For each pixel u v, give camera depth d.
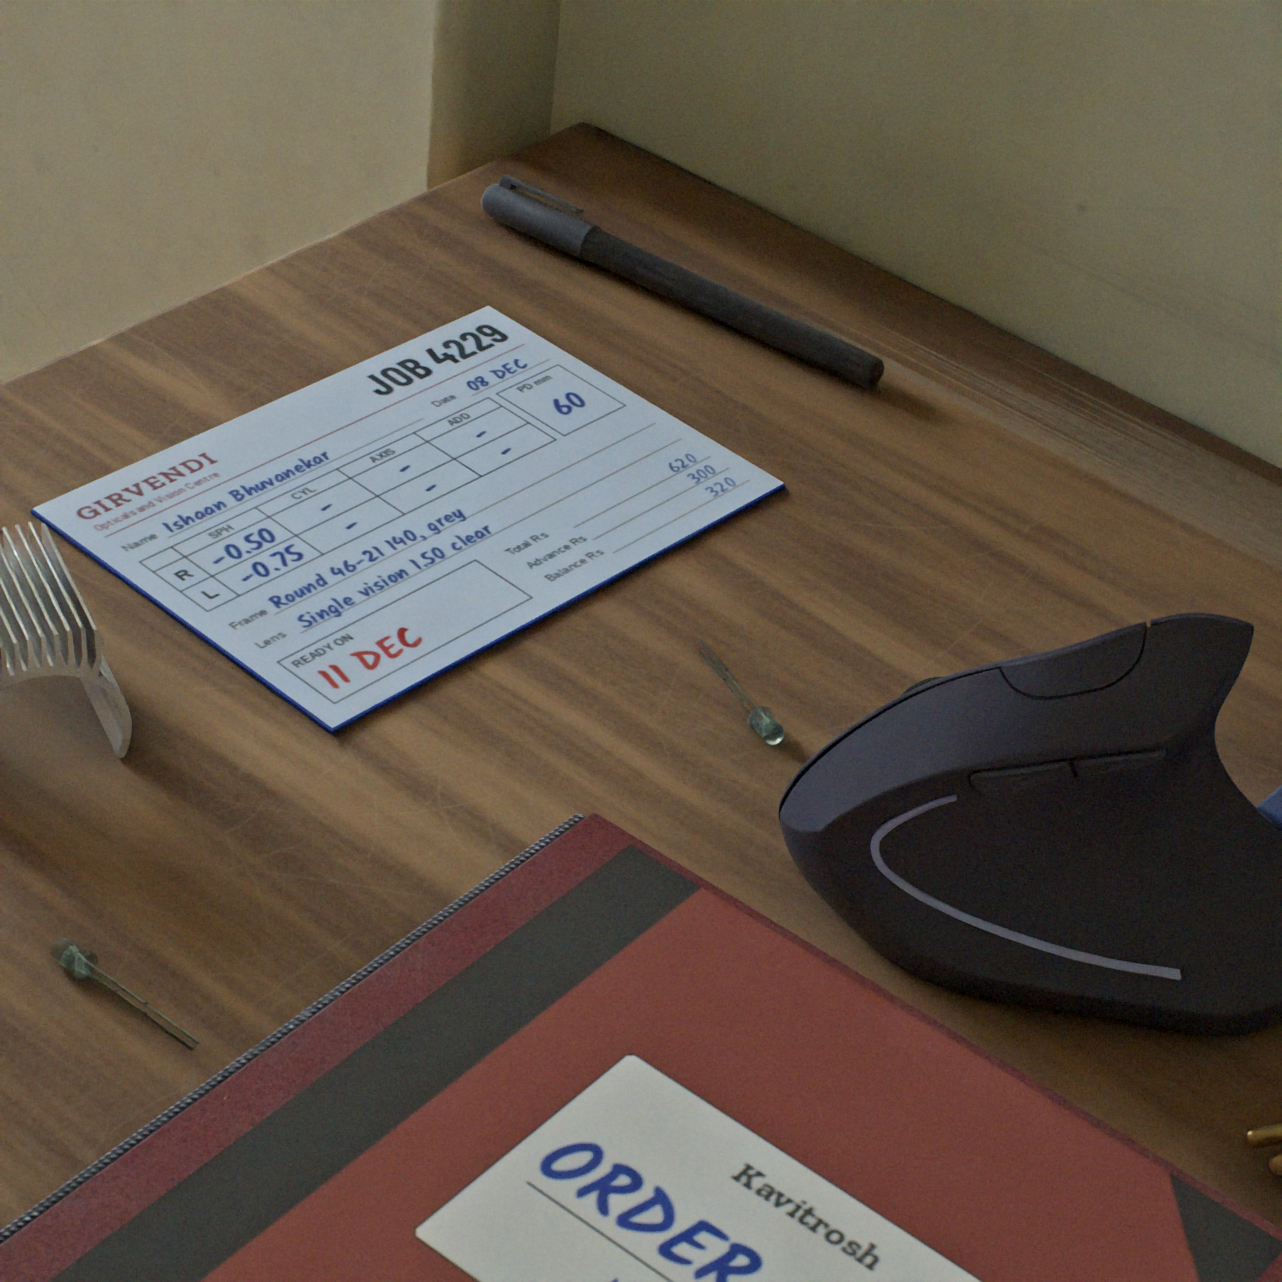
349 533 0.689
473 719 0.642
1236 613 0.700
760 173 0.834
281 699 0.641
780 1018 0.554
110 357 0.741
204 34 0.900
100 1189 0.507
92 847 0.598
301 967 0.576
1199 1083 0.574
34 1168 0.530
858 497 0.723
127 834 0.602
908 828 0.576
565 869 0.582
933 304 0.800
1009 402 0.764
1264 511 0.735
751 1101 0.537
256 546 0.681
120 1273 0.492
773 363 0.769
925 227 0.802
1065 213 0.769
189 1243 0.498
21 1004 0.561
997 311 0.798
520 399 0.741
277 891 0.593
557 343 0.766
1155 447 0.754
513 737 0.638
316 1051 0.537
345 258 0.790
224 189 0.926
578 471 0.718
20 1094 0.543
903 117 0.791
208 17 0.896
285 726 0.634
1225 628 0.566
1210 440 0.759
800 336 0.765
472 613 0.669
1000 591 0.698
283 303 0.769
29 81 0.971
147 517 0.686
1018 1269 0.511
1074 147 0.758
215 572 0.672
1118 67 0.739
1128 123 0.744
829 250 0.818
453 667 0.654
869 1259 0.510
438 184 0.860
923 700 0.575
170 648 0.651
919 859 0.580
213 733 0.630
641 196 0.832
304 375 0.743
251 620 0.659
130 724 0.616
